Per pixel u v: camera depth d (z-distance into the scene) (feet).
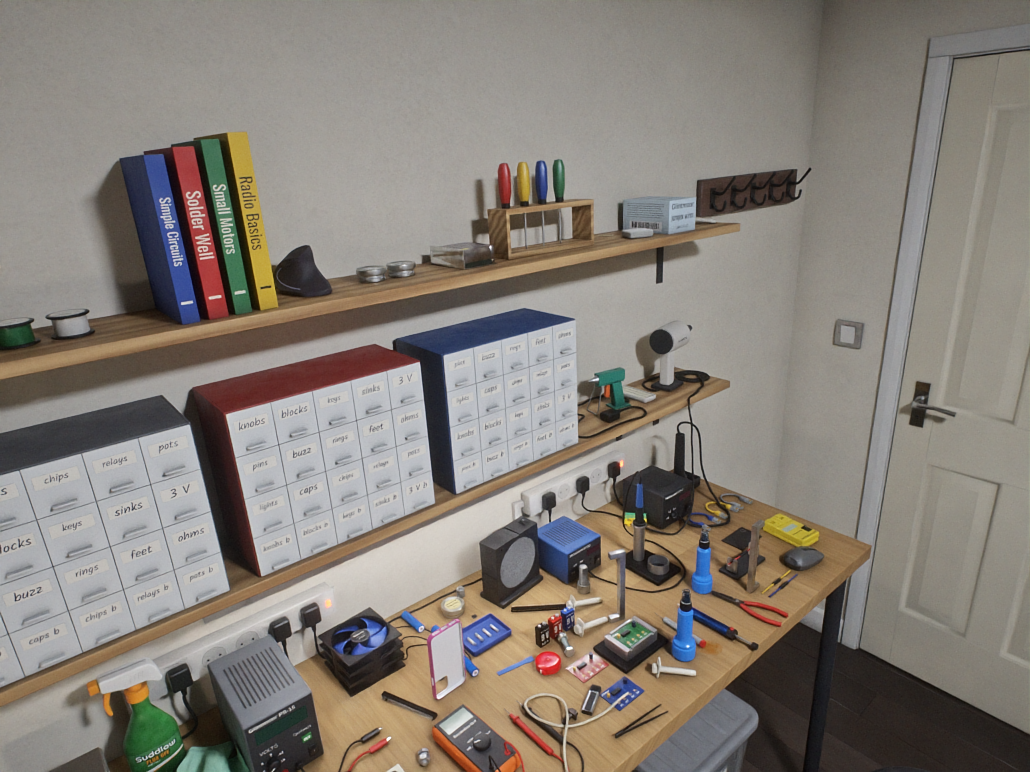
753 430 7.647
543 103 4.620
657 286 5.903
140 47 3.067
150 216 2.888
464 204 4.402
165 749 3.579
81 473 2.802
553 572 5.133
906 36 6.051
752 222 6.623
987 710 7.074
